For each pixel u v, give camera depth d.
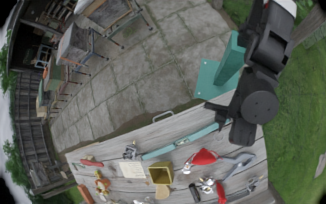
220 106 0.253
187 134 0.440
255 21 0.195
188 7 1.245
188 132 0.440
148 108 1.372
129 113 1.453
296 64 0.757
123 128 1.479
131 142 0.516
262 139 0.343
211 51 1.164
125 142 0.527
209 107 0.263
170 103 1.293
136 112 1.421
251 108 0.129
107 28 1.071
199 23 1.205
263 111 0.120
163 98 1.319
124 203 0.547
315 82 0.573
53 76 1.250
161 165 0.394
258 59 0.135
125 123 1.470
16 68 1.192
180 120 0.450
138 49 1.446
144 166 0.494
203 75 1.180
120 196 0.550
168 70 1.309
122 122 1.487
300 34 0.257
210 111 0.417
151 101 1.362
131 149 0.464
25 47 1.511
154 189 0.477
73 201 2.505
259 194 0.303
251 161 0.329
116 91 1.532
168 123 0.465
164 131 0.469
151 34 1.394
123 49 1.522
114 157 0.552
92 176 0.636
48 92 1.605
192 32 1.232
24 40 1.318
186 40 1.253
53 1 1.334
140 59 1.429
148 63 1.391
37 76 2.537
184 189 0.434
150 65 1.383
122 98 1.494
